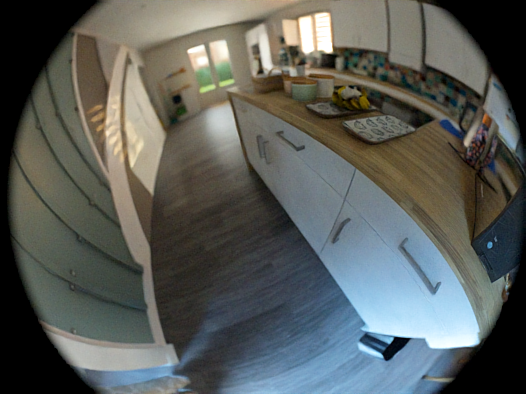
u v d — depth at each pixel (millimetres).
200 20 1658
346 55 1739
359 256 476
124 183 1142
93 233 578
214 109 3813
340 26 1176
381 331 425
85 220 534
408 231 251
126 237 924
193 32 2287
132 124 1549
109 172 924
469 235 117
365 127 364
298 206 855
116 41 723
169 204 1560
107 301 440
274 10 1845
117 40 718
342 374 440
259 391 430
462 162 236
